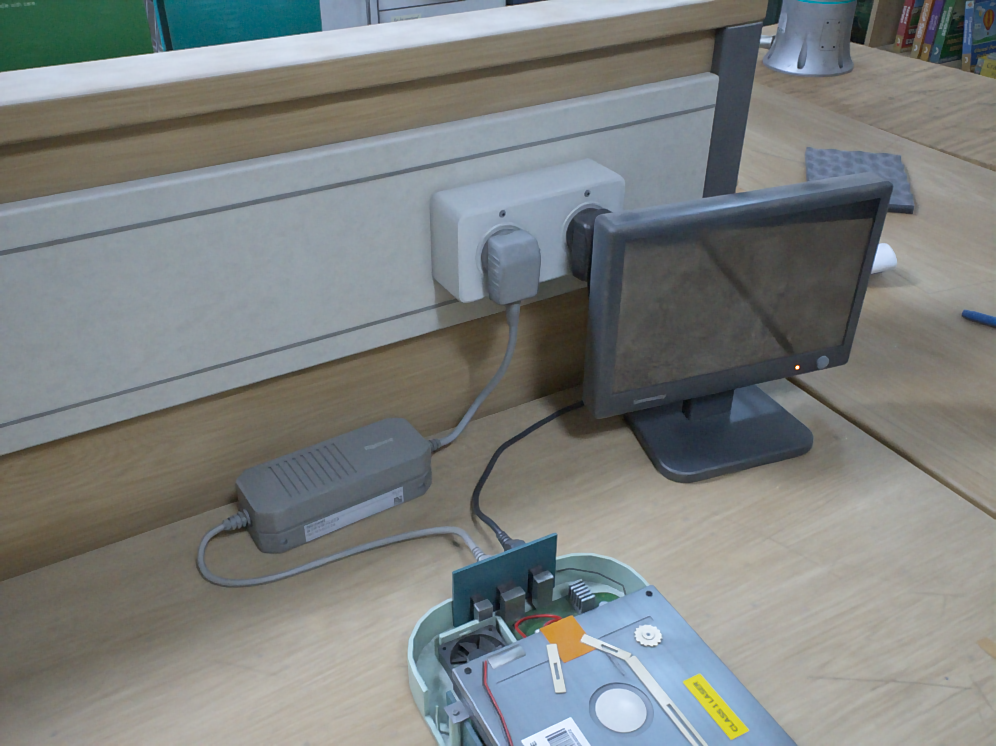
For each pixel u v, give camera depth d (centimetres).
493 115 68.3
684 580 64.9
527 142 69.9
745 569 65.8
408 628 61.4
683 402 78.4
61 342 59.7
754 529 69.1
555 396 82.8
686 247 66.4
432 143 65.9
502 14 68.0
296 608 62.8
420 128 66.1
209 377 66.2
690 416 77.9
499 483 73.2
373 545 67.0
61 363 60.4
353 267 67.6
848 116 153.5
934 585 64.7
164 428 67.8
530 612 61.2
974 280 102.3
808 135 138.7
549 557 61.5
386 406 77.2
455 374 79.2
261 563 66.2
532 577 61.0
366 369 74.3
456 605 59.5
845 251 71.8
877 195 69.6
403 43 61.7
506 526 69.2
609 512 70.5
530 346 82.0
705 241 66.7
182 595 63.7
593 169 71.5
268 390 70.6
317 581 64.8
